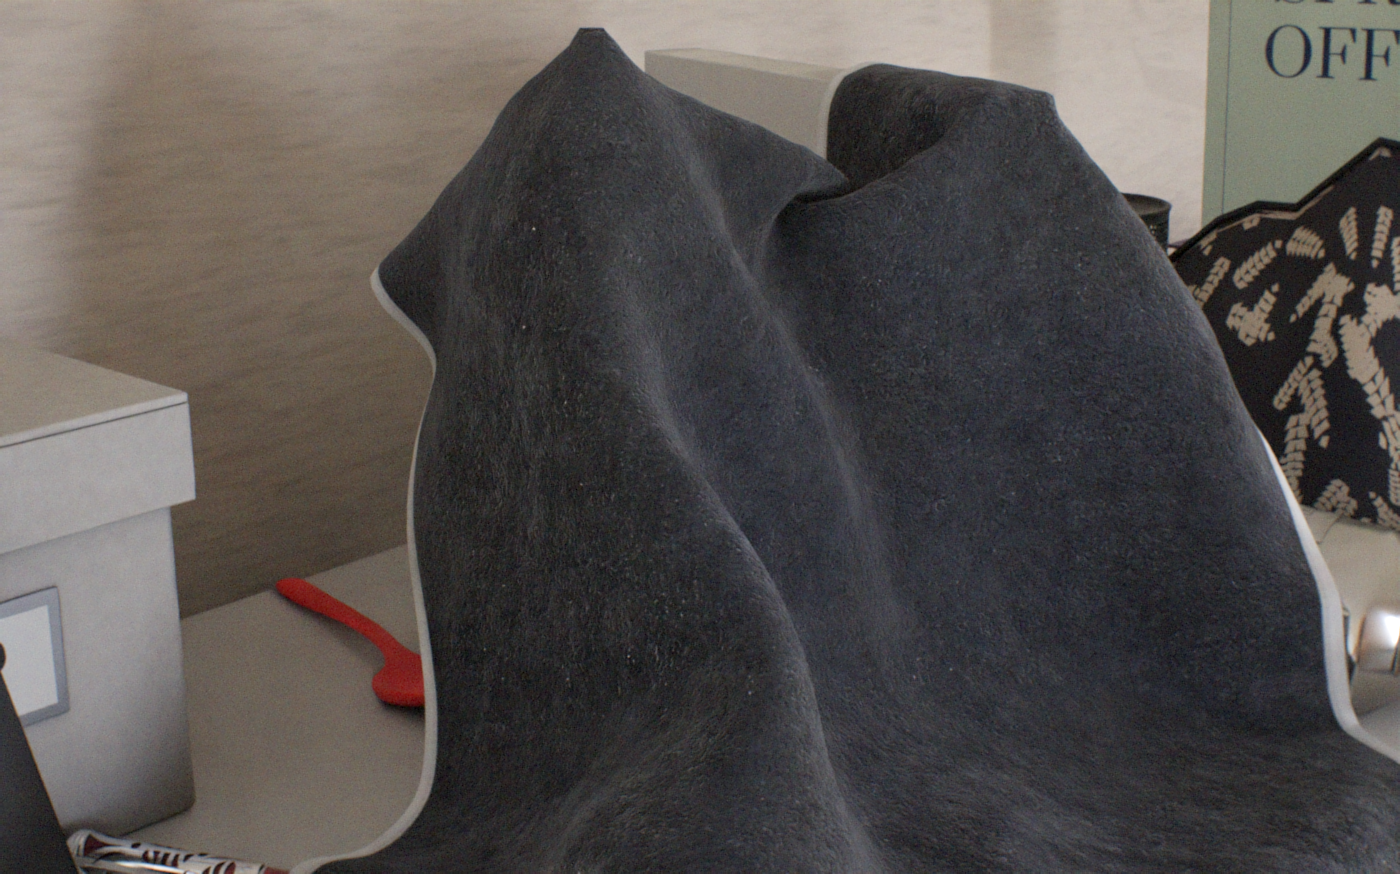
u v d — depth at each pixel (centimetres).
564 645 49.2
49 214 65.6
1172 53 126.2
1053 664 55.2
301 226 74.0
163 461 49.8
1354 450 70.5
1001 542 56.3
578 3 83.7
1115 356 56.4
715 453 50.8
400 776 54.5
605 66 51.2
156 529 50.4
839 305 56.4
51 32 64.7
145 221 68.6
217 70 70.0
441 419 54.4
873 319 56.4
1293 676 54.7
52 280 66.1
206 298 71.1
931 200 55.2
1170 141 127.6
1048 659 55.3
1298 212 74.3
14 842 38.2
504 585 51.7
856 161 61.9
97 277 67.4
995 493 56.6
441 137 78.8
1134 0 121.3
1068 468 56.6
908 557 55.3
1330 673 54.3
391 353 78.3
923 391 56.7
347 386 76.8
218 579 73.2
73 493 47.9
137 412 49.0
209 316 71.3
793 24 95.2
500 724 51.3
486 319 51.8
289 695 60.4
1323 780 51.6
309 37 73.0
